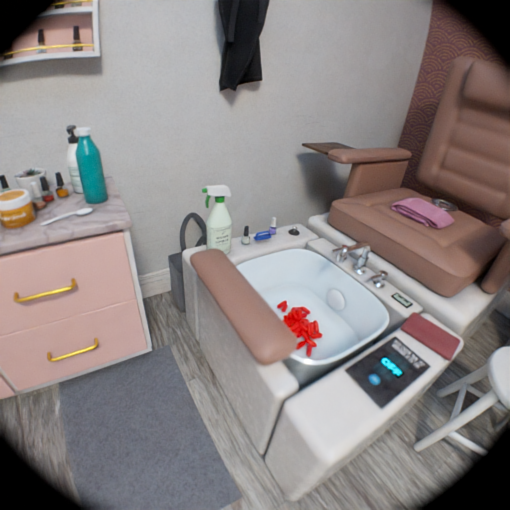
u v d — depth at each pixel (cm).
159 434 79.4
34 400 82.1
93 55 68.7
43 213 67.5
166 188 108.5
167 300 129.7
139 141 94.2
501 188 100.9
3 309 61.3
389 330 84.6
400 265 88.9
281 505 66.0
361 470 74.5
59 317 71.1
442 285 77.8
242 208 133.8
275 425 64.7
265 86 107.4
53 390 86.5
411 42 133.5
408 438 82.8
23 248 59.4
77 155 66.3
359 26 113.2
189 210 119.1
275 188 138.2
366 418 52.3
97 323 78.8
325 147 119.6
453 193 119.5
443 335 71.2
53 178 85.3
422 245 83.7
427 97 148.5
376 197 113.8
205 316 89.2
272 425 64.4
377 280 88.6
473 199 112.1
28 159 78.4
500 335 123.8
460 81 103.0
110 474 67.6
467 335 98.0
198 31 84.7
